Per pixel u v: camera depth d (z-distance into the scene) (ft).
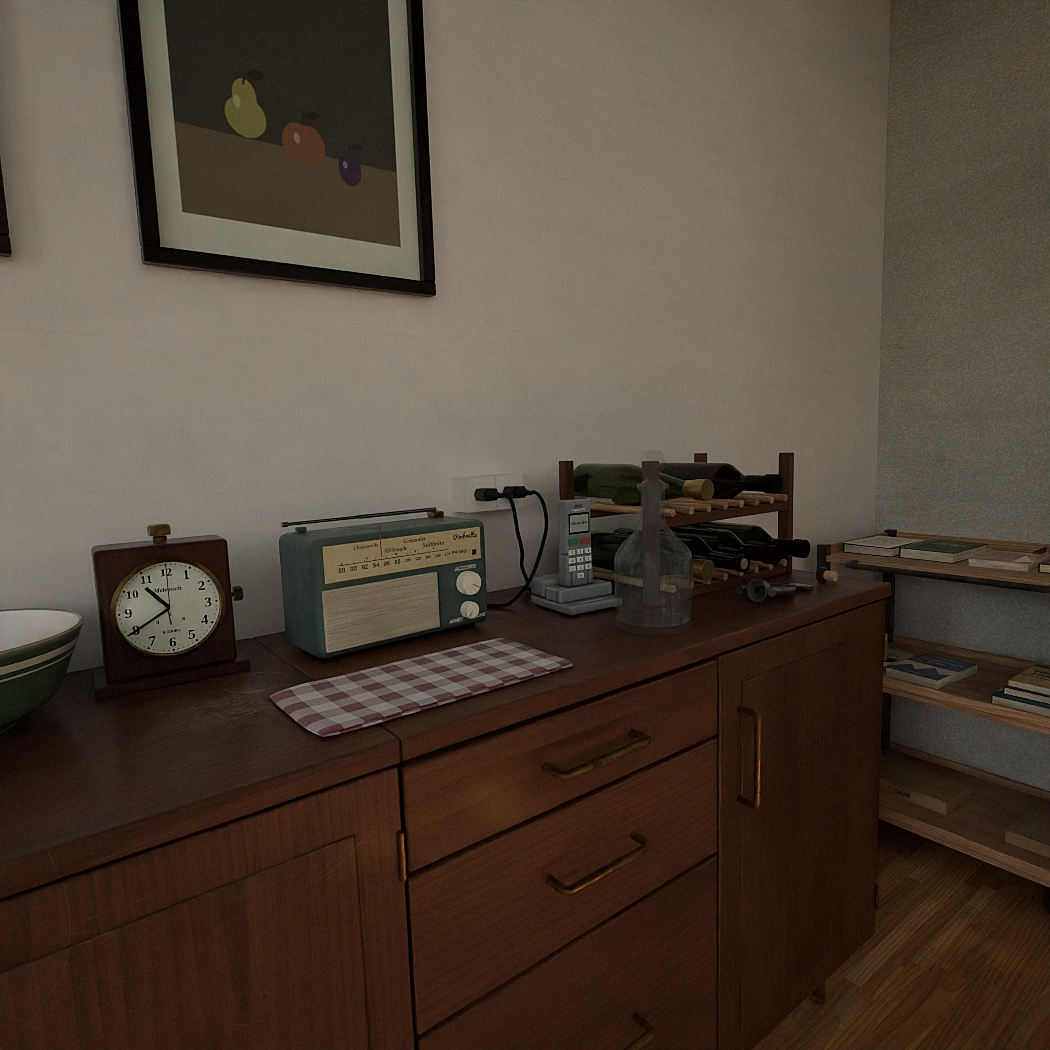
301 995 2.063
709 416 5.511
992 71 6.125
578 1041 2.836
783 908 3.736
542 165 4.315
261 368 3.375
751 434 5.874
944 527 6.812
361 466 3.733
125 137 2.957
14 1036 1.627
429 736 2.264
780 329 6.014
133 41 2.888
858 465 7.033
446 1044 2.422
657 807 3.030
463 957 2.438
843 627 3.919
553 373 4.499
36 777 2.009
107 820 1.760
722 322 5.519
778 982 3.764
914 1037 4.299
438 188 3.886
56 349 2.867
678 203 5.098
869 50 6.547
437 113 3.846
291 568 3.058
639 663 2.869
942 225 6.558
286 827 2.004
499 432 4.272
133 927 1.766
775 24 5.638
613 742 2.825
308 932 2.061
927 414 6.830
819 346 6.415
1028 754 6.439
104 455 3.001
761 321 5.836
